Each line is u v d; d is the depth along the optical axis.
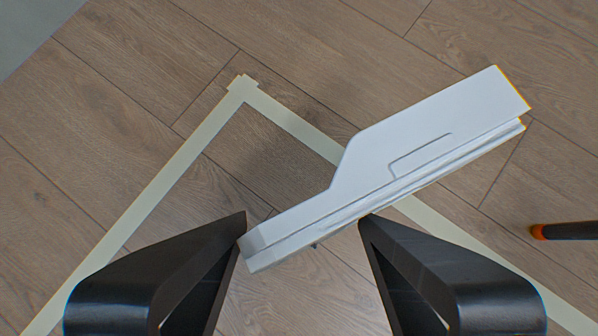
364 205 0.124
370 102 0.319
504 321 0.066
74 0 0.517
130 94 0.329
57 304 0.280
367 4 0.347
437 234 0.285
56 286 0.284
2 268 0.289
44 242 0.294
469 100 0.123
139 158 0.311
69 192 0.305
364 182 0.116
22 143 0.319
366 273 0.279
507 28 0.335
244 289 0.279
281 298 0.276
